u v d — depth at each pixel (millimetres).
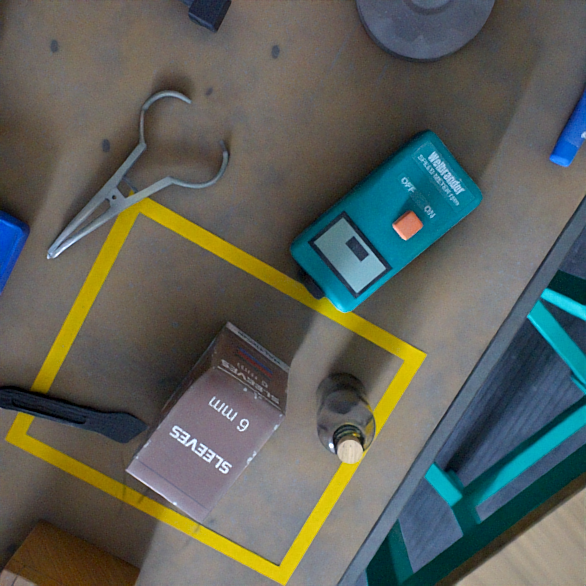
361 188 433
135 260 475
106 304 481
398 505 506
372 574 620
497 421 1378
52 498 512
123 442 498
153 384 492
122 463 505
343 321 479
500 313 475
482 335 479
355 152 456
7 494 512
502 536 530
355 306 451
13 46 449
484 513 1418
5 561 523
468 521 1193
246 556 517
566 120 449
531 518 523
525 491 557
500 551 521
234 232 469
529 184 458
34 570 464
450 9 420
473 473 1401
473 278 471
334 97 450
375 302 476
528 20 438
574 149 439
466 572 527
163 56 447
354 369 486
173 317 482
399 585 578
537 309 1193
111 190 455
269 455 501
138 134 458
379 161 457
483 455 1394
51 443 503
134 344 487
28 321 485
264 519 511
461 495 1266
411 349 482
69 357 490
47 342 488
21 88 454
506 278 470
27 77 452
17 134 460
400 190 431
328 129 454
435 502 1416
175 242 471
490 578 525
